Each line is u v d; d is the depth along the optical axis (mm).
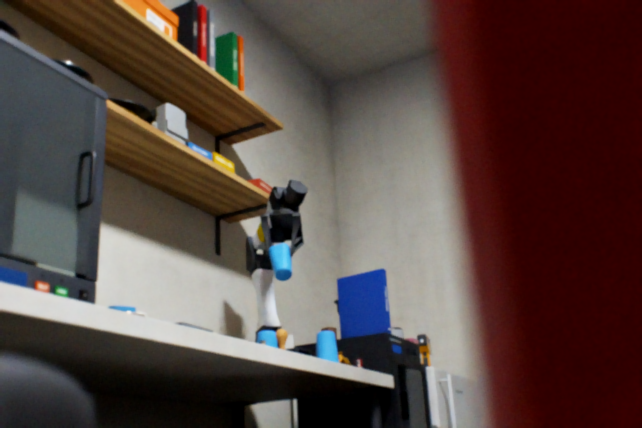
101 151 1335
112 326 1128
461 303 3085
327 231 3365
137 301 2075
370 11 3161
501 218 101
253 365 1540
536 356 94
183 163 2093
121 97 2201
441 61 140
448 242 3192
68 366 1420
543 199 101
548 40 109
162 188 2263
